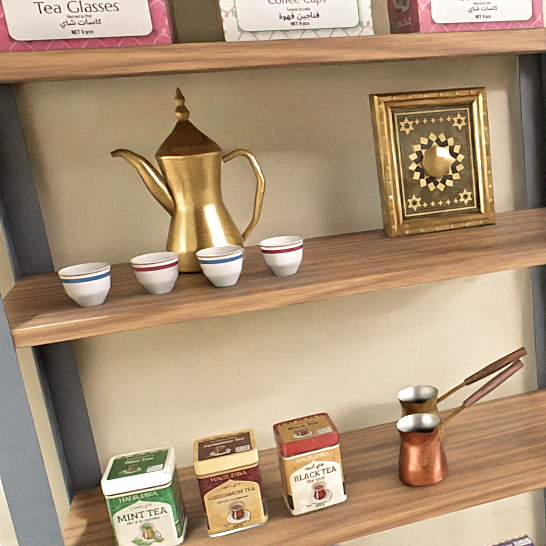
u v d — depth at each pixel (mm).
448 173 1379
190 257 1189
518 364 1393
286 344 1464
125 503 1134
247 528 1209
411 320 1547
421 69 1440
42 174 1253
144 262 1112
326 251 1293
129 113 1279
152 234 1334
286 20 1069
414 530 1658
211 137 1334
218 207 1213
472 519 1706
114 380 1365
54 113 1240
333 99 1394
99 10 984
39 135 1239
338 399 1527
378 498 1275
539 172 1548
